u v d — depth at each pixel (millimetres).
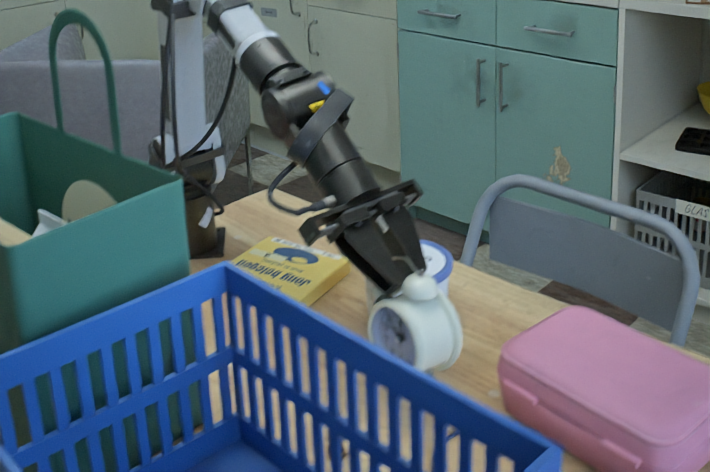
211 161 1169
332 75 3129
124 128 2392
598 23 2239
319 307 1022
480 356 908
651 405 702
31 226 998
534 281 2467
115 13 3651
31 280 648
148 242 738
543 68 2388
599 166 2306
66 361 638
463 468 555
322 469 686
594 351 787
